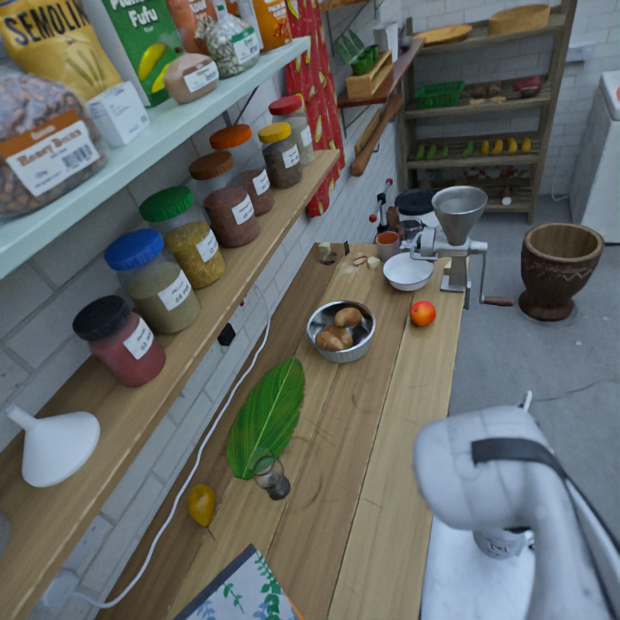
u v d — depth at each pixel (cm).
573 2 182.8
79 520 46.5
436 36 238.4
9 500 50.8
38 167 39.8
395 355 104.7
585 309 205.6
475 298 229.3
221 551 79.0
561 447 159.0
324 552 74.6
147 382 60.7
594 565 26.7
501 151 257.0
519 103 219.5
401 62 177.6
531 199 254.6
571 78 235.2
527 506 27.3
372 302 121.8
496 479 28.5
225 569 76.1
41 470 50.3
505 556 78.6
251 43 72.8
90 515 47.7
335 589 69.9
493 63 244.5
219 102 61.7
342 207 181.5
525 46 232.8
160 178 79.8
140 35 63.6
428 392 94.3
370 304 121.4
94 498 48.1
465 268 111.5
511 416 30.8
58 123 41.2
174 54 70.3
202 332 66.3
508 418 30.6
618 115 187.2
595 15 212.3
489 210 270.9
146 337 57.9
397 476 81.7
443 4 233.4
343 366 106.1
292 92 116.3
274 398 103.5
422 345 105.1
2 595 42.2
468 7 230.0
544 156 233.5
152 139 52.4
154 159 51.0
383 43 175.0
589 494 144.9
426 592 79.8
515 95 235.3
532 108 253.6
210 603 72.5
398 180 286.0
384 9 211.0
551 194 286.9
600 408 166.7
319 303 127.3
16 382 58.4
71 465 51.1
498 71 246.5
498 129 269.8
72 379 65.3
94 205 43.9
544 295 193.9
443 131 284.4
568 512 25.1
